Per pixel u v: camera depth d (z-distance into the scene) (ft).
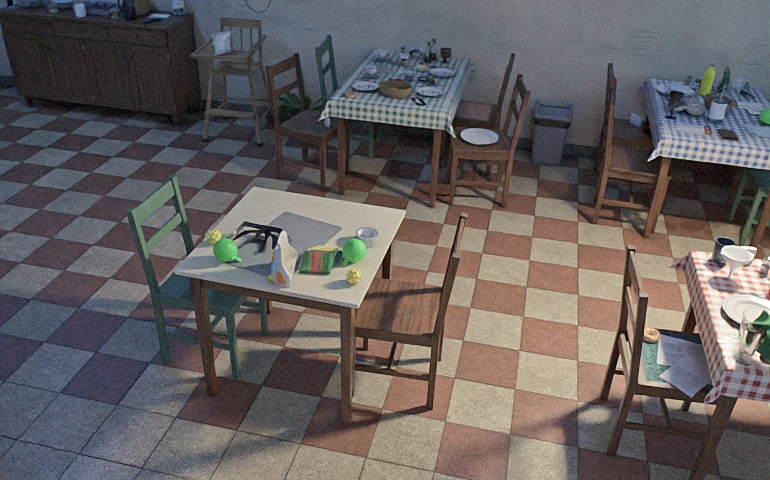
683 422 10.732
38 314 12.442
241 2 19.084
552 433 10.447
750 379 8.144
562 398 11.089
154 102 19.541
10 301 12.737
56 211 15.577
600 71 17.815
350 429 10.378
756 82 17.092
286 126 16.425
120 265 13.846
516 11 17.541
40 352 11.589
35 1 19.492
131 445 9.978
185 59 19.563
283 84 20.045
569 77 18.072
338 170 16.337
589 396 11.146
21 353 11.554
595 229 15.704
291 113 19.582
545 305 13.186
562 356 11.953
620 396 11.169
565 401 11.031
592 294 13.545
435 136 15.343
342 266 9.711
